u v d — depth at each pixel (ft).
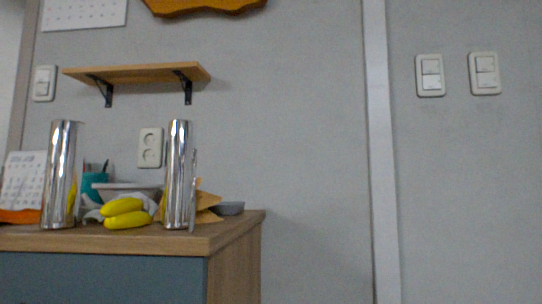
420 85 2.428
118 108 2.758
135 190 2.111
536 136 2.297
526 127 2.315
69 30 2.950
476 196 2.284
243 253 1.769
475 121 2.367
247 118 2.595
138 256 1.173
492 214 2.252
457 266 2.228
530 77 2.367
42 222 1.273
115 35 2.879
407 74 2.487
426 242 2.278
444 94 2.401
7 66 6.487
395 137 2.422
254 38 2.700
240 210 2.039
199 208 1.530
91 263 1.191
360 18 2.609
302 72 2.598
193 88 2.698
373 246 2.283
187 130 1.350
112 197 2.079
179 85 2.719
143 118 2.713
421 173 2.357
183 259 1.150
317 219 2.399
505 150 2.308
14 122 2.853
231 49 2.711
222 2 2.647
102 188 2.038
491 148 2.322
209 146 2.599
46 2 3.008
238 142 2.573
